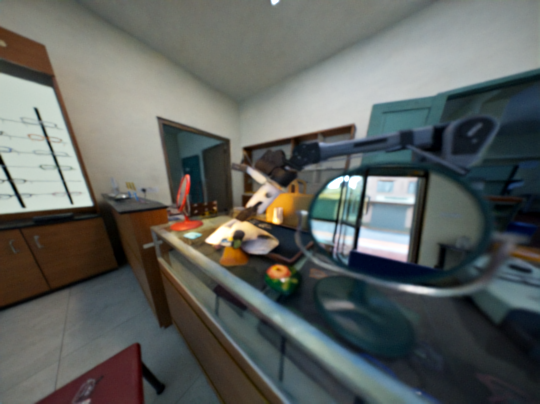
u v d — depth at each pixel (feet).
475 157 0.776
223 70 5.633
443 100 3.602
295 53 4.865
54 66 3.411
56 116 3.461
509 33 2.996
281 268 0.885
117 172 4.579
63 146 3.611
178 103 5.601
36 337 2.458
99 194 4.351
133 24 3.987
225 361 1.211
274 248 1.303
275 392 0.799
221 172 8.890
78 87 3.726
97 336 2.479
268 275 0.844
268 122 7.050
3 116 2.975
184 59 5.131
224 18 3.827
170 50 4.779
